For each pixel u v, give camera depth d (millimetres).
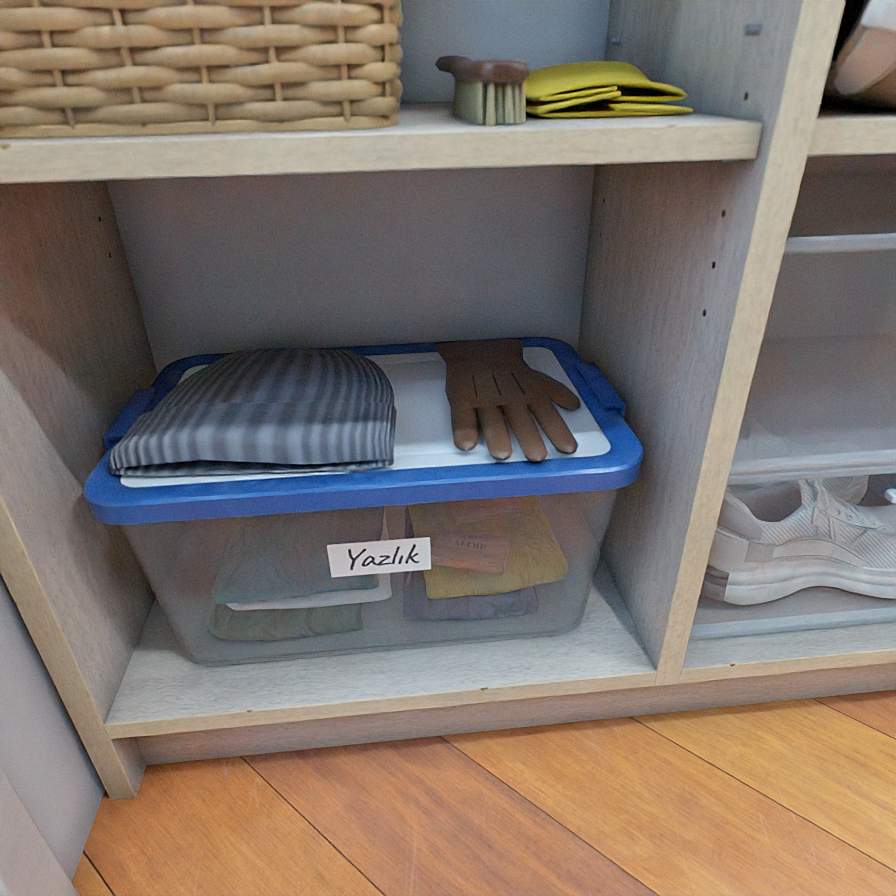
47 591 454
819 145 360
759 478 501
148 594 632
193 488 460
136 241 626
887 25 320
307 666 571
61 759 513
